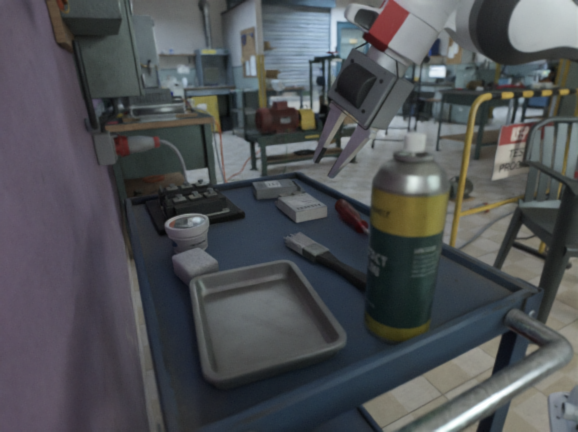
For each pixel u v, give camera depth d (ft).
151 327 1.136
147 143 4.566
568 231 4.159
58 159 1.711
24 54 1.436
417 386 4.099
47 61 2.002
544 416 3.687
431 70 26.602
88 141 3.627
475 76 22.037
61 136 1.948
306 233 1.889
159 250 1.744
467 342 1.166
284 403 0.866
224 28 21.933
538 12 1.221
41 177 1.290
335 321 1.104
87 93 3.248
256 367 0.937
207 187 2.296
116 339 2.436
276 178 2.791
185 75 22.316
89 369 1.390
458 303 1.291
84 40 3.740
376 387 1.012
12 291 0.789
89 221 2.382
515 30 1.260
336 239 1.813
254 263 1.604
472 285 1.396
